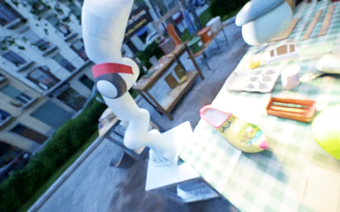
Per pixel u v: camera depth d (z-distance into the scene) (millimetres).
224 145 451
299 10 758
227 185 362
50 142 3110
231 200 333
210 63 2476
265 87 507
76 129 3389
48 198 2630
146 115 651
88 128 3517
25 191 2955
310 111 365
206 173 421
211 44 3213
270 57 537
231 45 2471
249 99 525
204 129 558
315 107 350
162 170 730
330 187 254
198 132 567
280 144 354
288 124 376
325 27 538
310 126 342
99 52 333
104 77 331
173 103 1865
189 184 850
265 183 317
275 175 316
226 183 367
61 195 2383
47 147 3056
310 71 450
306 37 564
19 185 2887
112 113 1386
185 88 1963
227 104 580
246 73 629
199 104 1773
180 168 667
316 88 399
